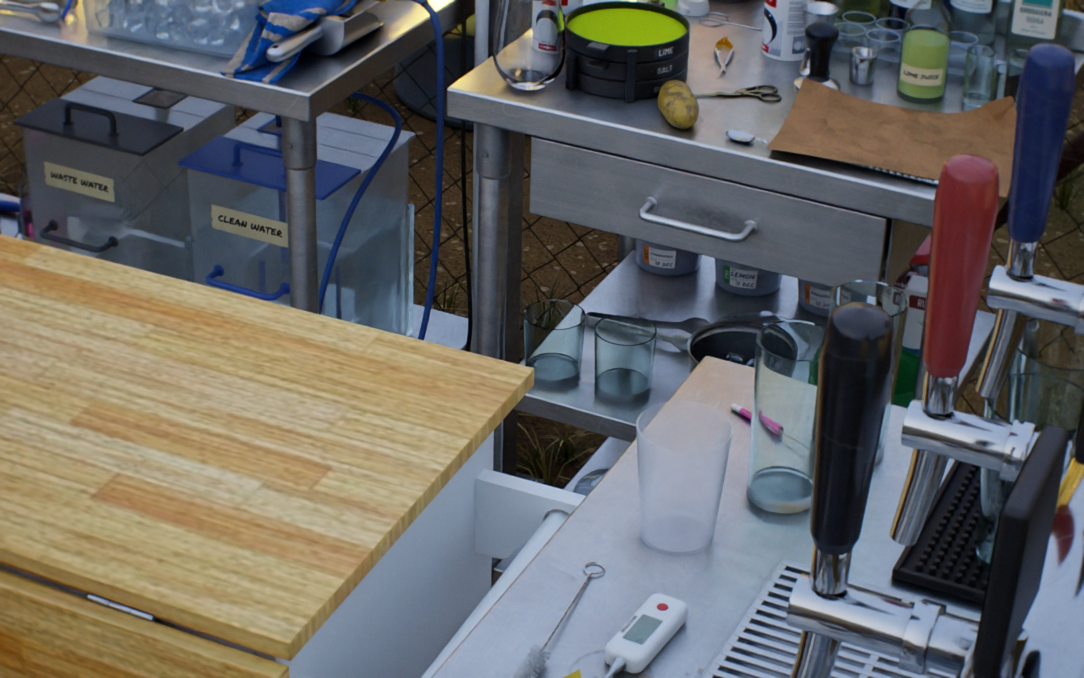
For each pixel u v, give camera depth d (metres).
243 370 1.812
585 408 2.636
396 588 1.702
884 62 2.592
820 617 0.945
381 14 2.746
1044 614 0.886
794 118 2.421
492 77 2.510
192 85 2.579
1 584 1.558
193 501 1.632
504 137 2.515
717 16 2.716
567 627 1.533
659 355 2.758
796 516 1.668
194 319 1.889
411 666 1.775
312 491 1.649
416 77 4.566
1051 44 1.161
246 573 1.550
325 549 1.580
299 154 2.584
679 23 2.519
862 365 0.871
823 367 0.884
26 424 1.724
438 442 1.718
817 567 0.938
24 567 1.566
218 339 1.858
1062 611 0.887
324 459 1.691
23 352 1.829
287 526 1.606
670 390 2.680
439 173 2.824
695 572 1.598
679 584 1.583
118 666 1.542
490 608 1.553
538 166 2.478
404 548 1.699
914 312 2.661
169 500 1.632
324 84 2.533
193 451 1.695
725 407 1.813
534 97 2.458
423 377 1.809
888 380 0.883
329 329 1.879
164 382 1.790
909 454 1.753
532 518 1.809
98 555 1.563
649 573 1.595
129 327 1.873
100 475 1.660
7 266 1.972
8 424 1.723
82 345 1.843
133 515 1.612
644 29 2.496
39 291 1.929
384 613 1.690
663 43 2.435
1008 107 2.383
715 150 2.348
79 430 1.718
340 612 1.605
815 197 2.316
